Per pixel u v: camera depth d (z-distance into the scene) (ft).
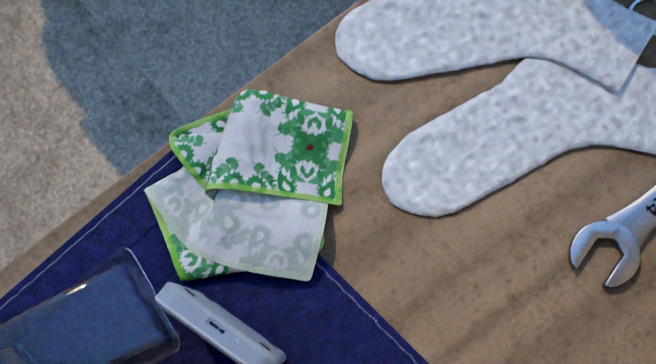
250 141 1.977
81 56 5.004
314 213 1.990
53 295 2.016
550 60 2.089
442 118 2.067
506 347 2.013
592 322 2.021
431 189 2.043
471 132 2.063
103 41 5.016
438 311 2.025
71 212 4.875
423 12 2.101
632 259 2.014
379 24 2.101
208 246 1.984
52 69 4.993
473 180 2.046
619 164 2.074
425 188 2.043
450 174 2.048
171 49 5.009
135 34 5.022
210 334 1.593
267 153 2.002
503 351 2.012
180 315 1.600
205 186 2.035
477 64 2.093
